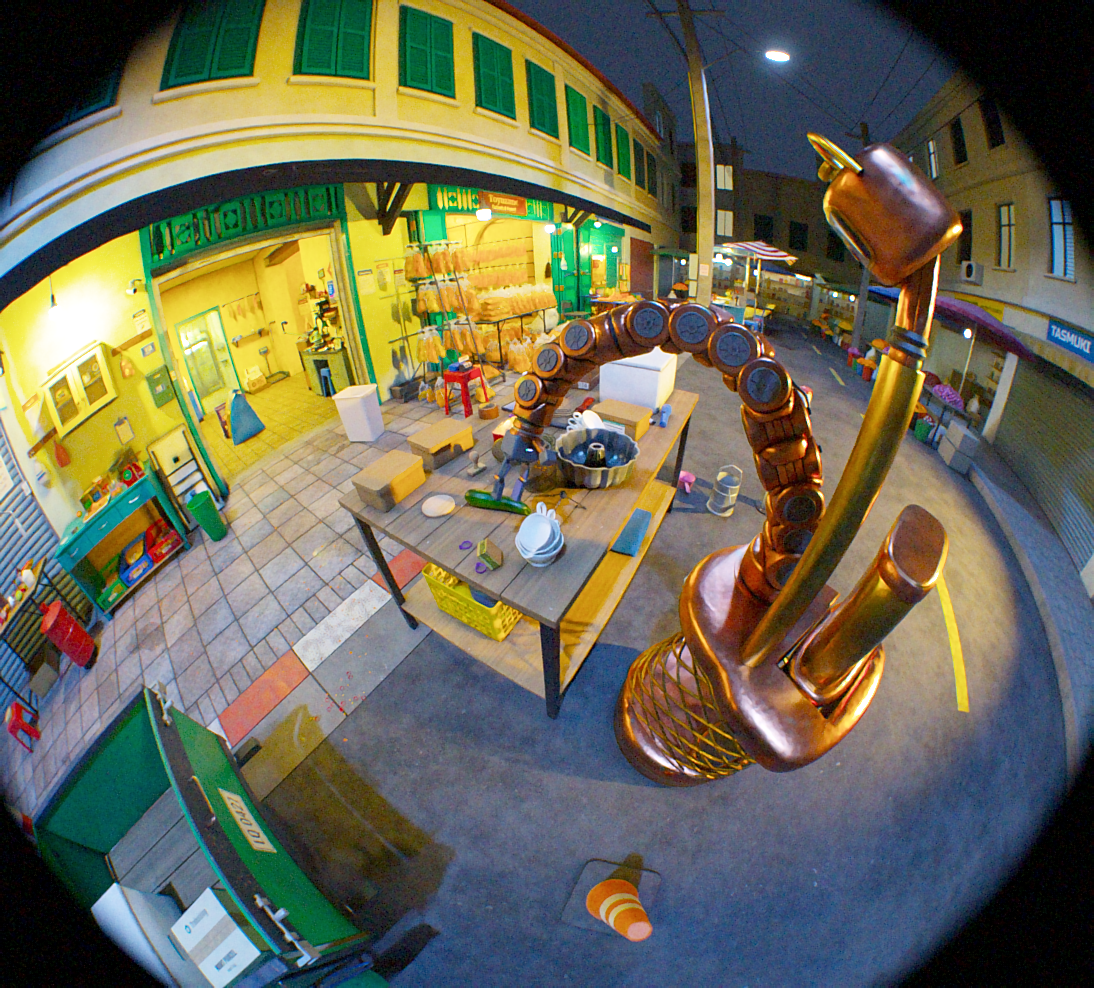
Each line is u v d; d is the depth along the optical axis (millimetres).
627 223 5080
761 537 642
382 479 988
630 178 7210
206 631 1417
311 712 1154
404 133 2442
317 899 312
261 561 1908
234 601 1624
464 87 2585
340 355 3770
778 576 546
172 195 643
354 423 3065
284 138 1542
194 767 400
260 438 3657
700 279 4900
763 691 454
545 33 2372
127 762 315
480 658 1215
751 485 2292
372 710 1199
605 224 7070
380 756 1039
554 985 311
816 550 342
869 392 4356
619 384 1467
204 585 1707
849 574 1533
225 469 3077
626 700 1056
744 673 489
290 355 6164
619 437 1121
